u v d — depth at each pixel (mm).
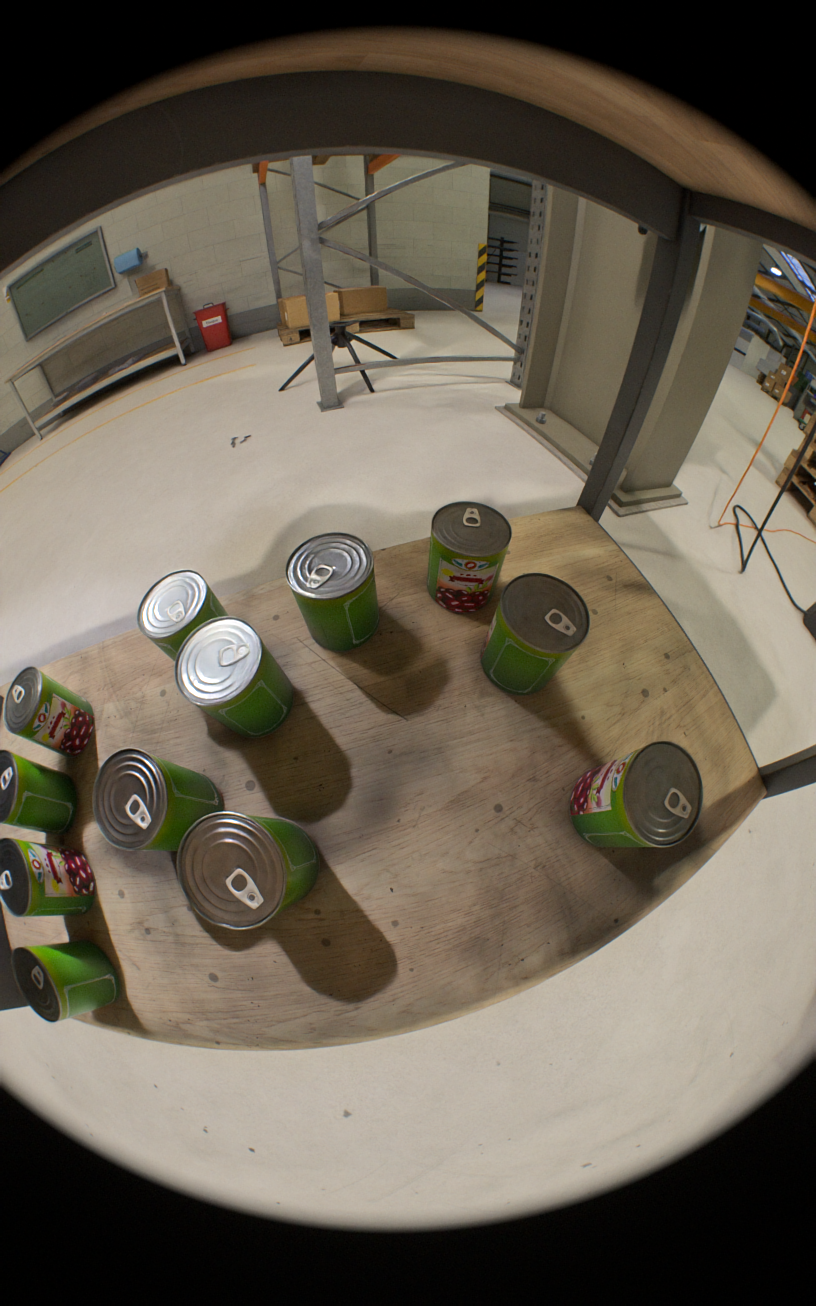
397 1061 273
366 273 2655
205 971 233
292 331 2136
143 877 289
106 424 1752
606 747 370
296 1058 268
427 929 275
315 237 690
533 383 1149
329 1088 229
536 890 289
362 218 2027
